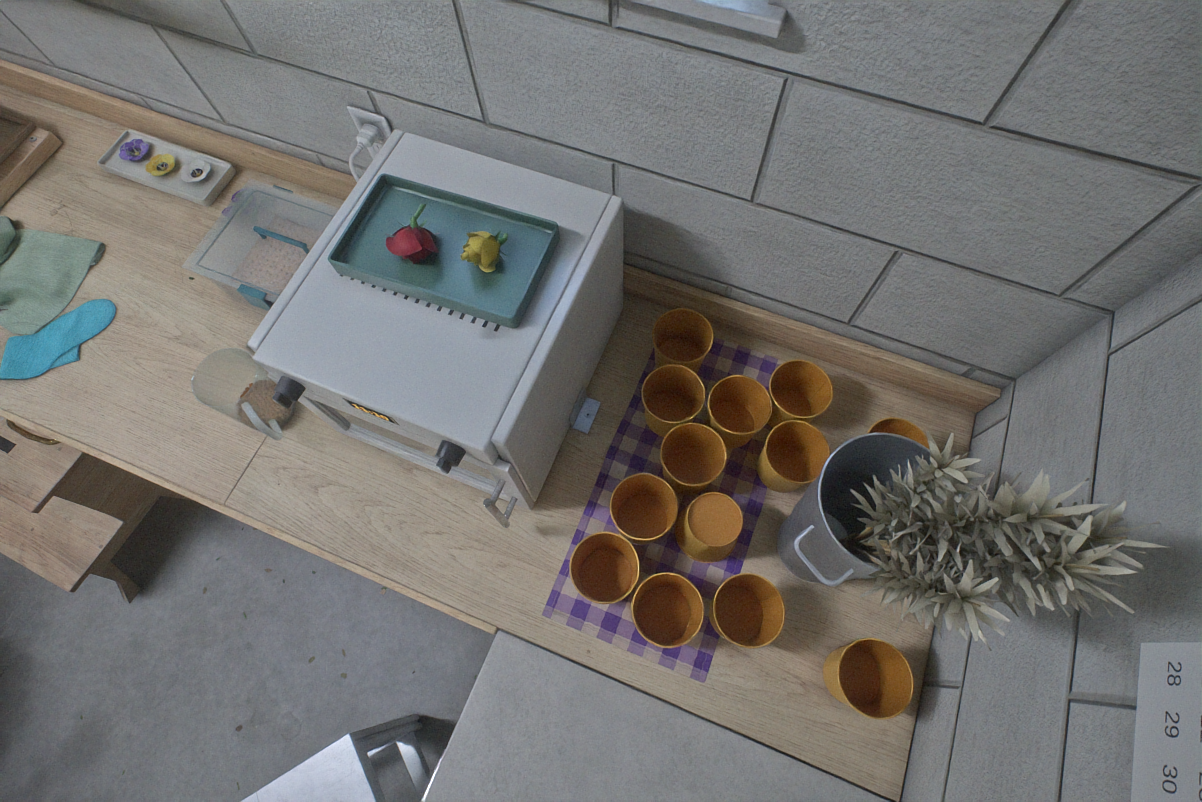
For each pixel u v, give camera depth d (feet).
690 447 3.306
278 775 5.386
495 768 2.791
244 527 6.207
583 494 3.256
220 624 5.864
